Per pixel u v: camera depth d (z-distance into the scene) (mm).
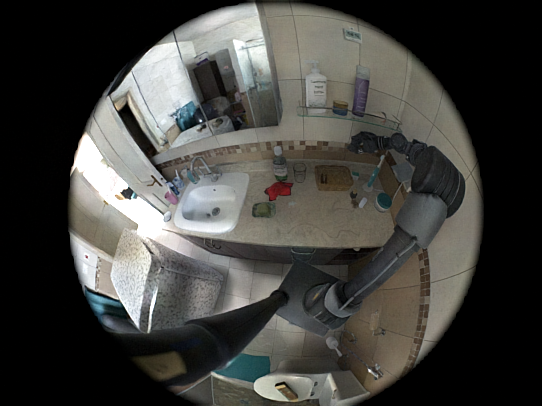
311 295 453
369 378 215
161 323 497
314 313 329
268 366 797
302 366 673
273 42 247
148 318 416
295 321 486
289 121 594
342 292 287
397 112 378
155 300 508
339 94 420
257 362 834
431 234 127
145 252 570
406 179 438
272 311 247
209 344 57
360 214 645
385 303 501
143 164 679
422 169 139
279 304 363
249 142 729
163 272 610
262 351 917
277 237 652
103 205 1070
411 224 157
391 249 200
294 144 713
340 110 410
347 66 289
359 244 572
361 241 577
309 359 808
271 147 750
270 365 810
